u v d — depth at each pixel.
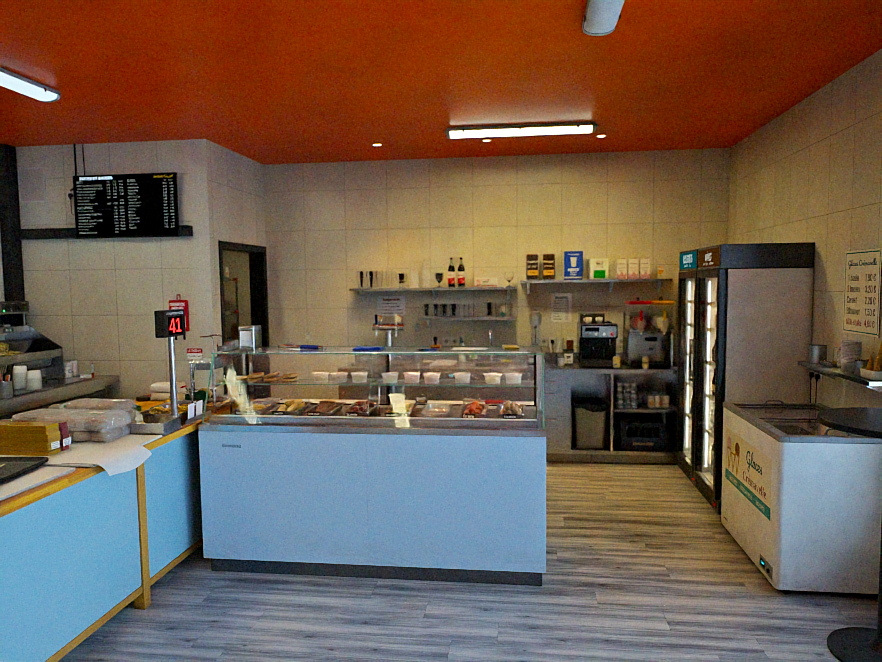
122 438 3.380
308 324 6.902
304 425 3.707
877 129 3.632
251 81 4.039
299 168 6.782
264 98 4.410
